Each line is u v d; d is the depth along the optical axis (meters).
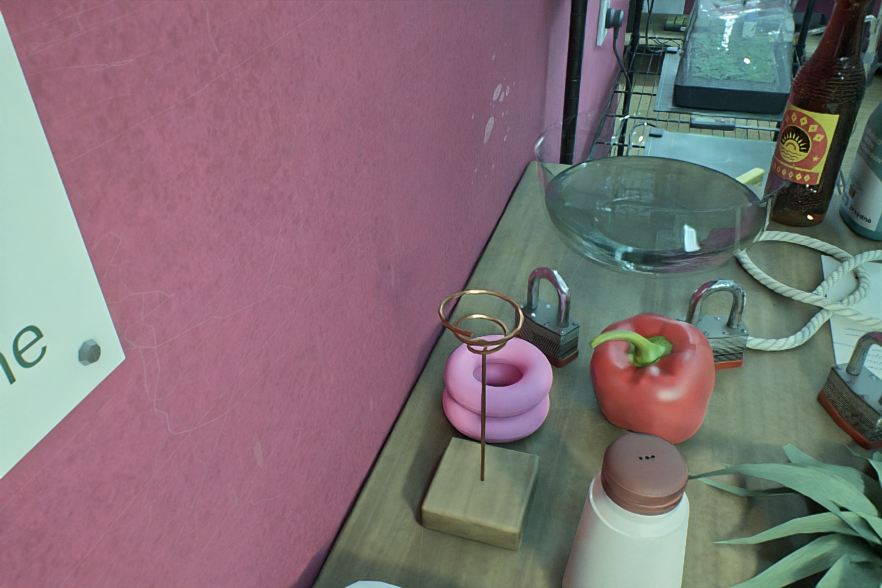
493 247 0.693
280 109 0.297
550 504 0.443
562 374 0.541
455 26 0.507
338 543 0.424
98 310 0.210
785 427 0.491
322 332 0.371
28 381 0.189
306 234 0.337
